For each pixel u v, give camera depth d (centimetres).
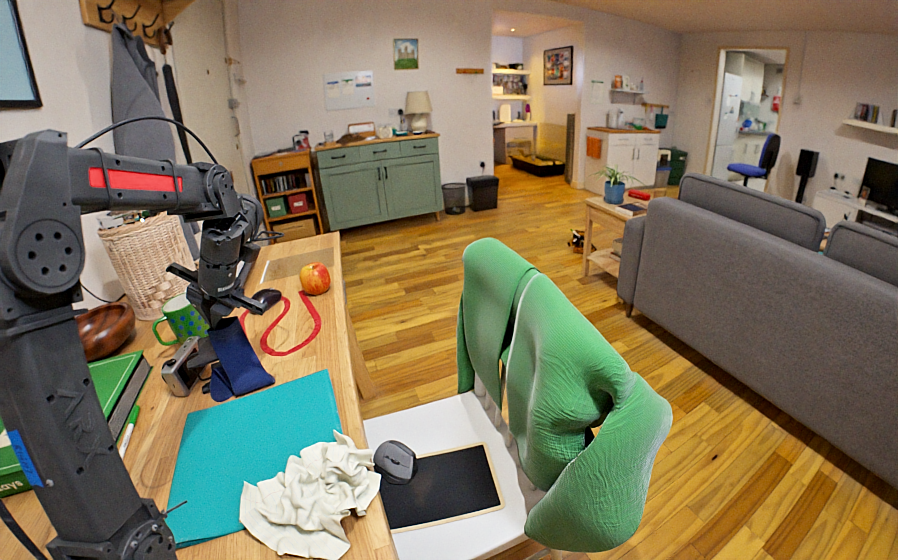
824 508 86.2
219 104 166.9
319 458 37.5
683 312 152.4
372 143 270.9
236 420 39.0
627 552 83.1
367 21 258.3
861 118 275.5
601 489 42.3
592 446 42.1
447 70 315.9
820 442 111.5
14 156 10.4
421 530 53.0
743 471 105.4
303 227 268.2
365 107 288.7
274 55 227.5
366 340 169.5
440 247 279.9
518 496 61.5
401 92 301.2
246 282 78.0
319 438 40.8
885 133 268.4
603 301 213.4
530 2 328.7
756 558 76.2
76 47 49.7
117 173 18.9
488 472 66.0
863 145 291.6
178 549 22.3
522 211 367.7
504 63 581.8
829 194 310.2
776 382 115.1
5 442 20.7
